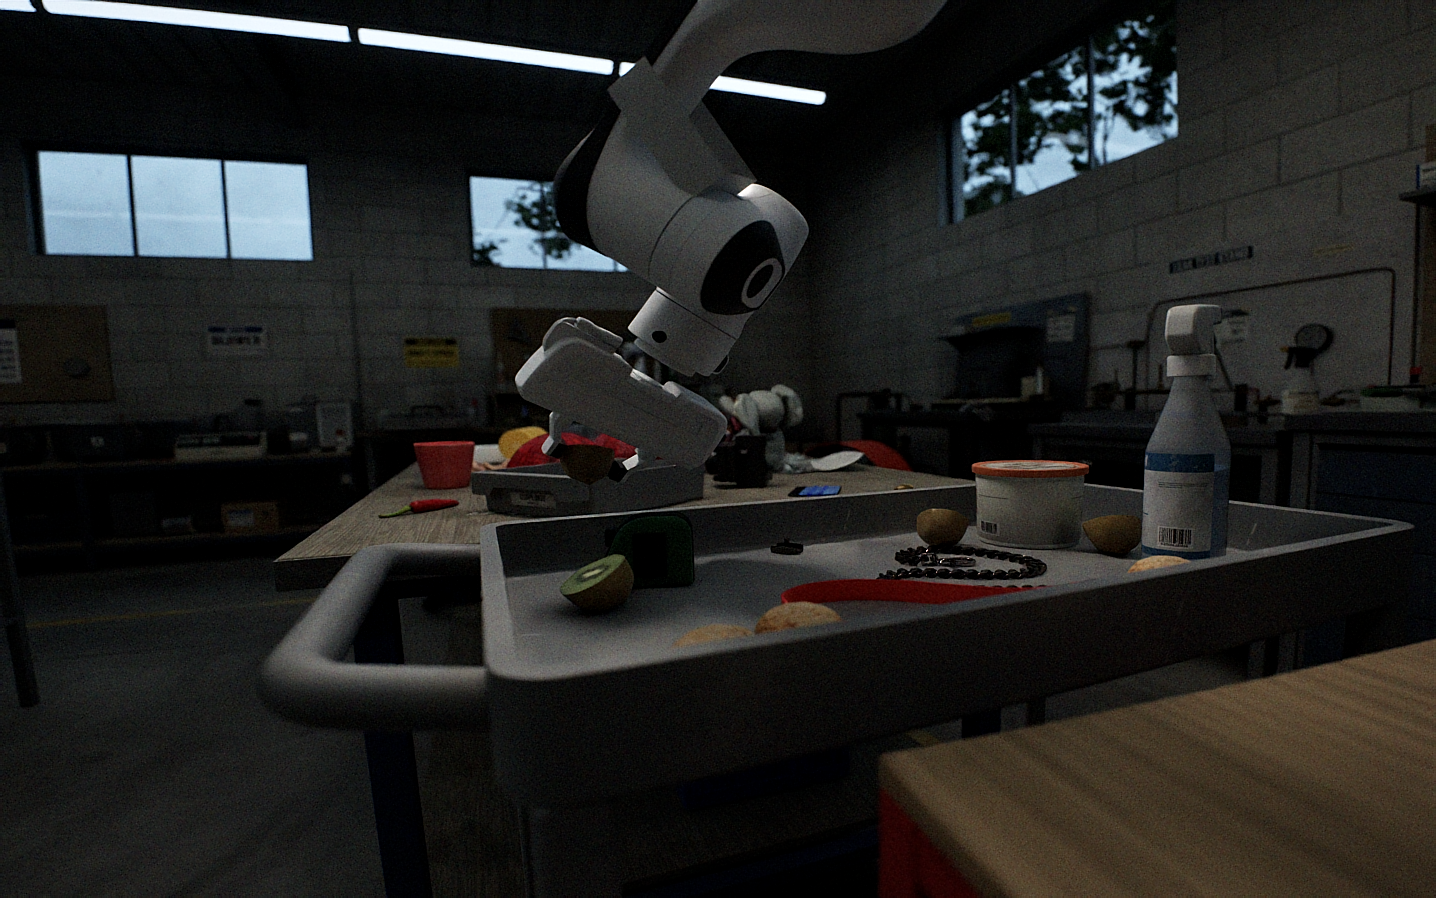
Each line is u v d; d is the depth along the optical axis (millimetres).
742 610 519
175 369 4305
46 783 1506
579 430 2619
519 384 571
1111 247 3001
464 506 1021
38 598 3148
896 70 4333
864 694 327
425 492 1211
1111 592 384
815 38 426
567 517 673
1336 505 1660
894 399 4739
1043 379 3116
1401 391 1564
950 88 3929
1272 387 2372
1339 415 1616
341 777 1556
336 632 347
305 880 1196
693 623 490
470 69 4171
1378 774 242
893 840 268
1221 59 2457
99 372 4144
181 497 4379
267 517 4064
